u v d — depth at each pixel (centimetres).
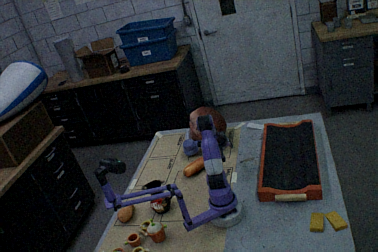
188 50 395.5
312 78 396.5
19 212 227.4
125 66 376.1
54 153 271.3
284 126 184.8
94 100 391.6
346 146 300.1
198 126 128.9
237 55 401.1
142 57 374.4
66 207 277.0
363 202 238.0
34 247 235.9
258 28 378.6
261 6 364.8
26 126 249.7
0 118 236.8
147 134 401.9
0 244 207.5
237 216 134.9
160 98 371.1
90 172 378.6
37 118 263.0
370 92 325.5
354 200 242.3
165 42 356.9
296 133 175.1
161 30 350.5
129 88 373.3
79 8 410.8
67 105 400.4
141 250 133.4
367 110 338.8
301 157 155.7
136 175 187.4
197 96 415.6
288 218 131.8
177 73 350.6
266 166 154.5
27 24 437.9
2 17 403.9
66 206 277.1
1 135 224.6
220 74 419.0
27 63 263.4
